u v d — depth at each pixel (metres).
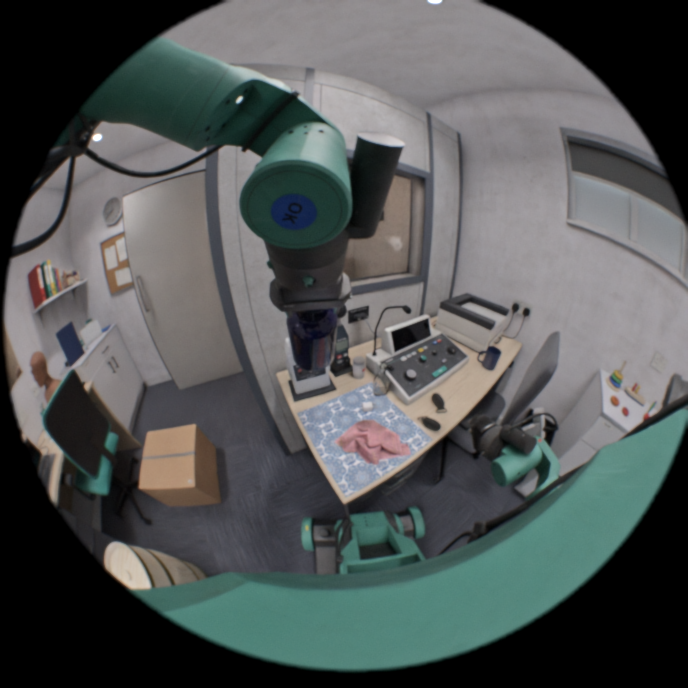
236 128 0.086
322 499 0.861
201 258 1.262
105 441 0.356
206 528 0.518
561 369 0.749
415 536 0.548
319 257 0.165
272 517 0.715
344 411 0.648
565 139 0.293
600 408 0.327
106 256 0.796
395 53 0.334
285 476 0.979
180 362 1.434
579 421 0.474
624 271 0.295
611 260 0.360
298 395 0.693
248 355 0.736
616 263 0.334
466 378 0.762
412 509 0.678
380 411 0.645
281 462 1.067
